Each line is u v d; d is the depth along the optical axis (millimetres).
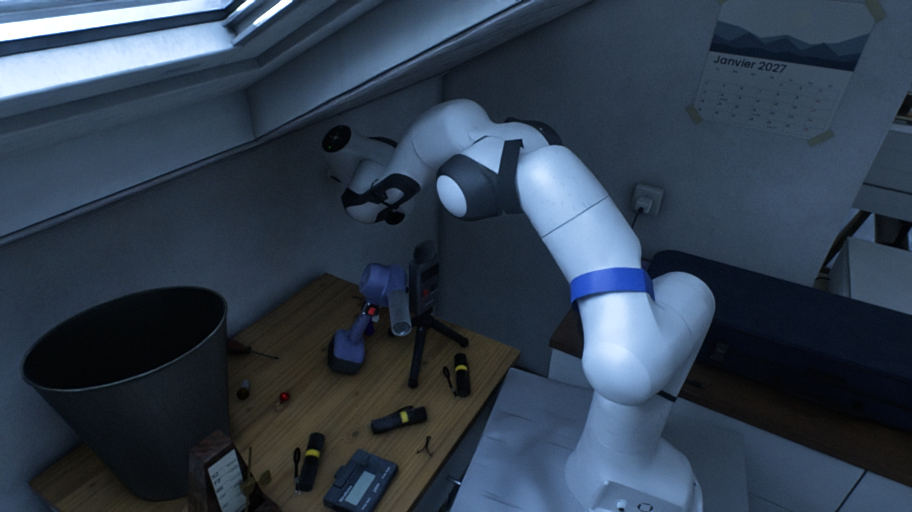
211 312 911
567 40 1471
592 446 853
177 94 658
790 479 1160
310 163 1309
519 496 902
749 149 1373
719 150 1409
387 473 932
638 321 679
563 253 734
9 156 590
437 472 977
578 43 1461
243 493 785
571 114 1561
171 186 1004
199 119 791
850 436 1093
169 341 942
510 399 1078
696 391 1178
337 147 1109
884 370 1074
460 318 2178
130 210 949
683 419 1054
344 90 749
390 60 690
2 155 572
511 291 1980
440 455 992
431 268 1075
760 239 1462
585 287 712
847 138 1261
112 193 713
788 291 1287
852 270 1597
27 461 925
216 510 770
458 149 850
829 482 1117
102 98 575
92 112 566
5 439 882
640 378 654
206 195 1077
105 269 942
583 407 1068
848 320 1203
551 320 1950
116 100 585
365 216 1110
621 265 705
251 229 1208
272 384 1118
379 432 1029
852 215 3486
